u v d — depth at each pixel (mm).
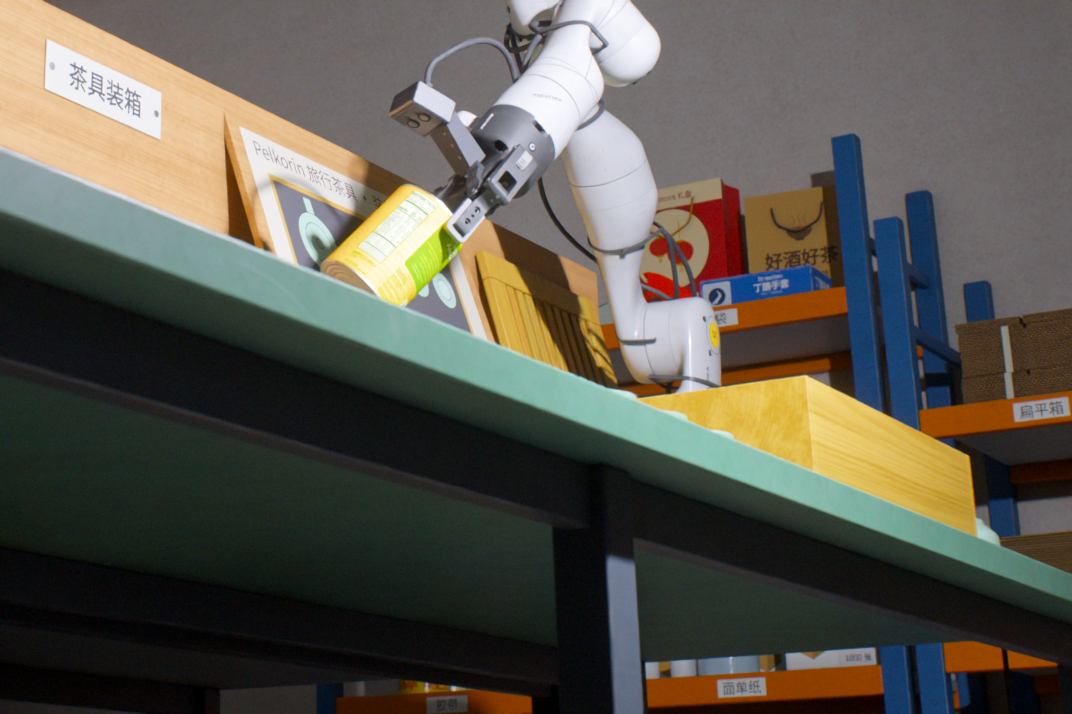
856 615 2136
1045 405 3441
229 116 2132
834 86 4409
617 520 1341
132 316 981
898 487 1822
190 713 2853
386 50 5104
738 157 4489
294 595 1961
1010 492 3934
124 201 910
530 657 2346
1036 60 4175
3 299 908
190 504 1485
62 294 942
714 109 4554
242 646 2075
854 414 1764
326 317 1026
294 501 1475
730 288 3990
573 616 1322
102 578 1764
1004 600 2029
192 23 5488
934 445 1930
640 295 2448
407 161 4977
